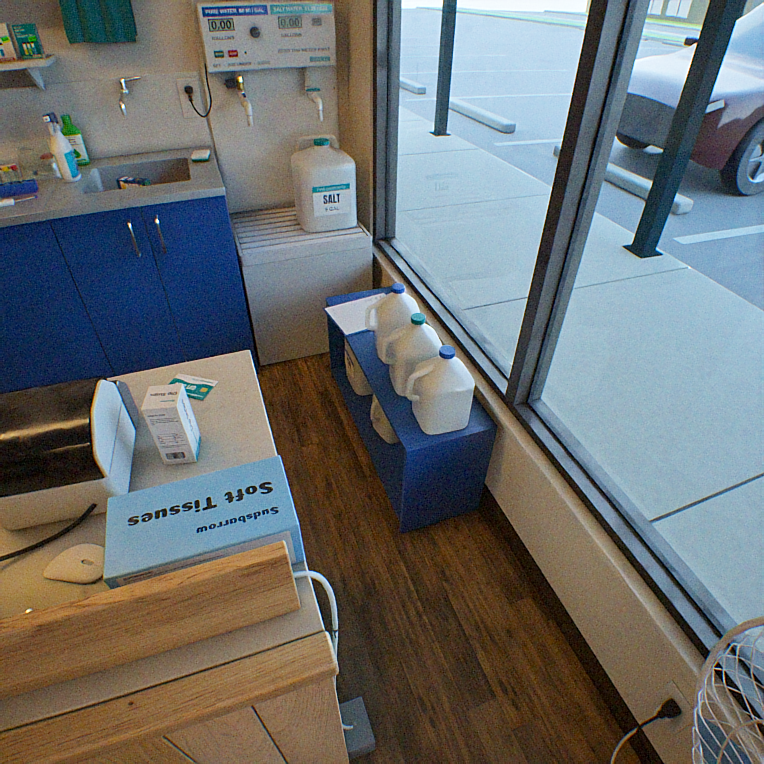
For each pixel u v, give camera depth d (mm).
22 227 1566
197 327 2032
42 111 1820
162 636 510
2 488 588
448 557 1605
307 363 2383
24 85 1753
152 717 482
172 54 1868
